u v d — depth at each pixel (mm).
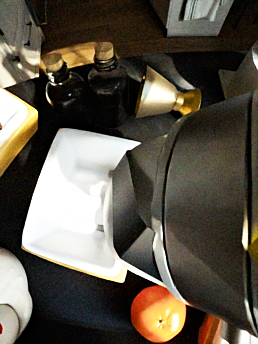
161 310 128
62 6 1774
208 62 253
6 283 134
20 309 139
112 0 1797
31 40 1191
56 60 121
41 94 233
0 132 162
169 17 1355
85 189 173
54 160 157
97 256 141
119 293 164
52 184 157
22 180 198
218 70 248
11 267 145
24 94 235
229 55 261
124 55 1470
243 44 1574
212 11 1235
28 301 145
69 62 1454
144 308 132
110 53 126
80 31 1601
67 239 154
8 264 145
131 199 55
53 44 1546
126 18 1667
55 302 160
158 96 176
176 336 150
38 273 169
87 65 248
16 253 174
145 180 69
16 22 961
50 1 1816
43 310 157
